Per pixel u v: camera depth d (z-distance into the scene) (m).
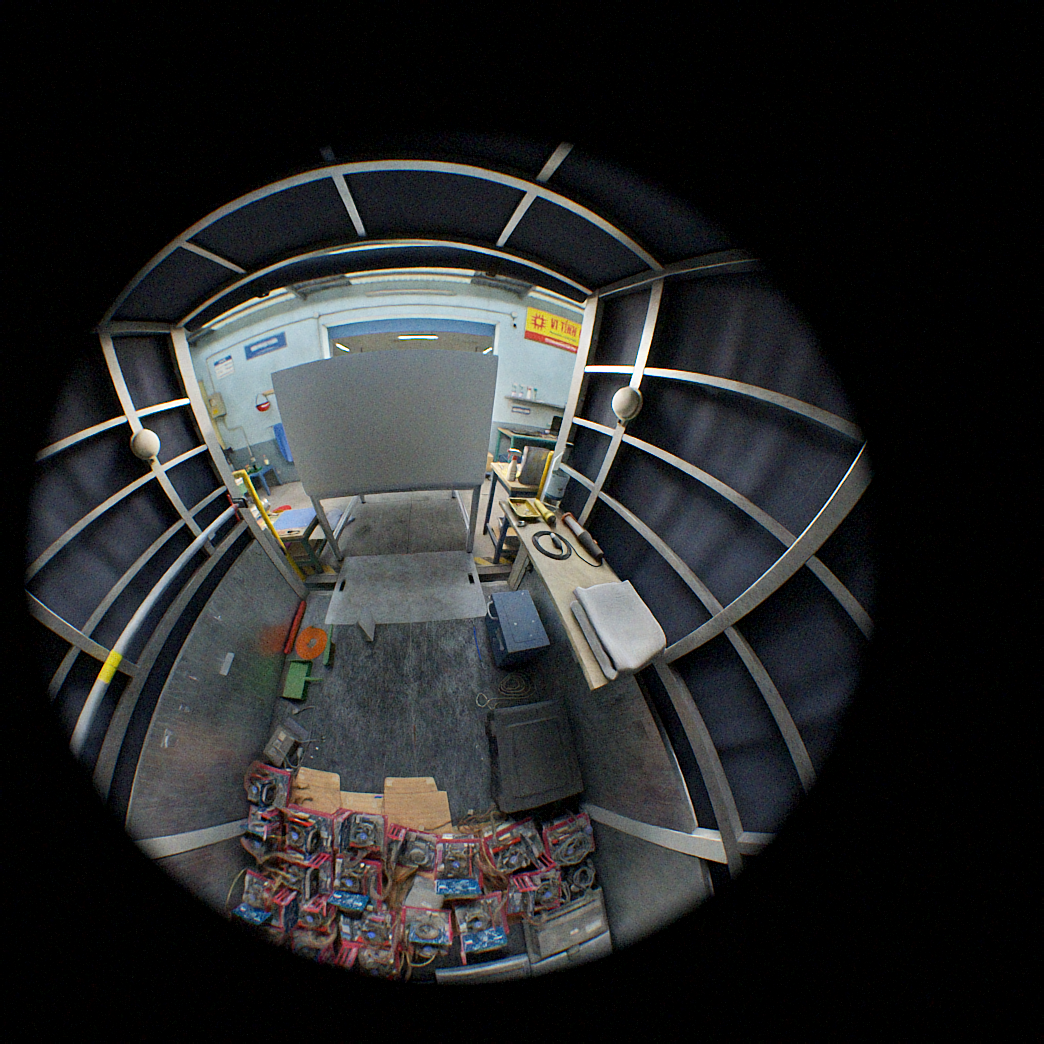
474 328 2.039
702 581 0.310
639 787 0.293
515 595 1.155
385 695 0.958
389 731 0.819
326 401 0.831
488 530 1.881
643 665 0.318
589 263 0.214
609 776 0.424
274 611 0.991
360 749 0.729
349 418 0.928
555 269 0.285
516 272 0.335
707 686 0.248
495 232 0.191
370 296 1.418
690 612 0.336
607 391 0.520
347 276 1.056
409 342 4.719
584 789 0.514
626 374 0.390
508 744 0.665
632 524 0.498
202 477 0.520
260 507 0.992
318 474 1.115
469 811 0.543
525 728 0.712
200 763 0.251
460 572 1.665
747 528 0.195
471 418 1.035
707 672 0.259
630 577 0.573
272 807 0.352
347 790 0.565
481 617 1.370
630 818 0.258
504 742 0.676
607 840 0.276
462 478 1.308
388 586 1.522
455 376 0.859
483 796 0.600
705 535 0.301
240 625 0.706
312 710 0.828
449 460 1.208
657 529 0.454
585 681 0.688
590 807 0.438
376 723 0.841
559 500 0.816
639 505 0.509
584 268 0.243
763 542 0.160
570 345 2.026
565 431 0.747
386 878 0.267
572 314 1.671
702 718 0.233
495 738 0.708
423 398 0.925
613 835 0.270
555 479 0.760
